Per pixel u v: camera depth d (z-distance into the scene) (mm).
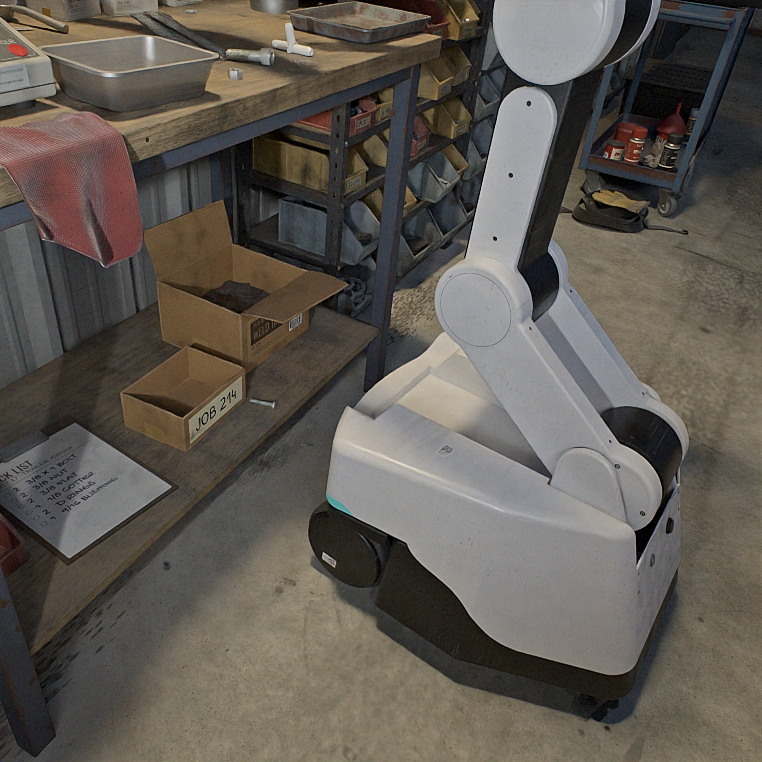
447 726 1191
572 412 1087
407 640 1316
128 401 1352
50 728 1098
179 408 1454
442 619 1218
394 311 2305
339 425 1226
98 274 1685
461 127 2388
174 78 853
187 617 1312
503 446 1331
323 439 1754
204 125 886
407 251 2321
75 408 1429
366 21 1473
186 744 1128
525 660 1197
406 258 2336
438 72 2199
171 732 1141
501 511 1097
